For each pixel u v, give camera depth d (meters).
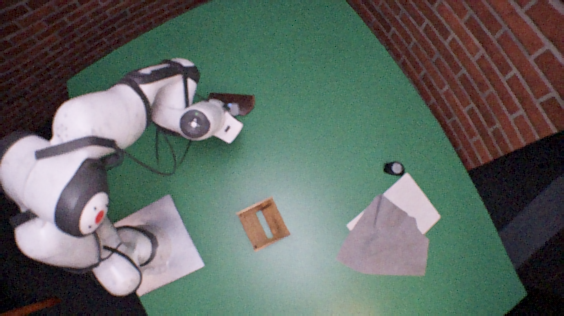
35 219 0.366
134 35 1.784
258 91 1.129
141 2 1.571
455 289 0.941
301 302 0.940
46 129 1.952
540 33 0.569
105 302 1.647
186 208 1.017
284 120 1.100
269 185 1.040
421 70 1.119
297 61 1.164
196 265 0.954
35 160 0.340
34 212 0.348
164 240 0.937
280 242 0.991
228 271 0.965
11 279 1.653
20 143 0.351
